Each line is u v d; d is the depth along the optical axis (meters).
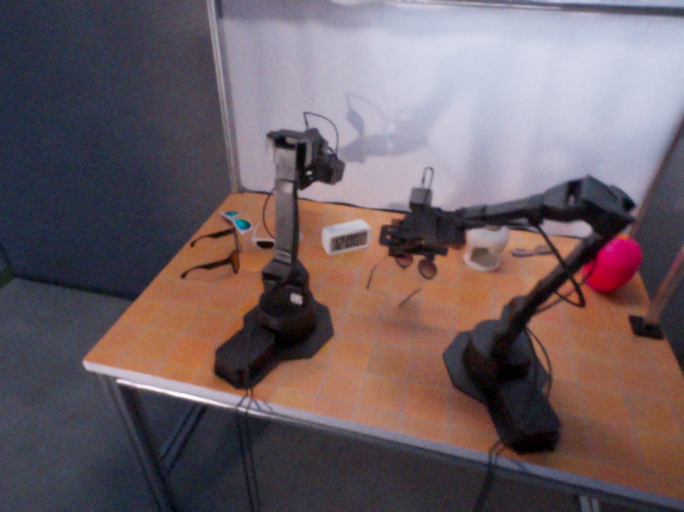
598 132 1.243
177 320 1.111
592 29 1.120
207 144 1.656
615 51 1.130
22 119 1.800
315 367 1.005
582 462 0.845
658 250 1.467
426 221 0.873
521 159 1.331
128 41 1.511
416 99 1.316
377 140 1.405
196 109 1.588
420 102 1.318
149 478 1.288
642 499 0.821
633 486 0.813
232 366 0.934
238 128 1.495
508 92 1.244
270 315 1.012
